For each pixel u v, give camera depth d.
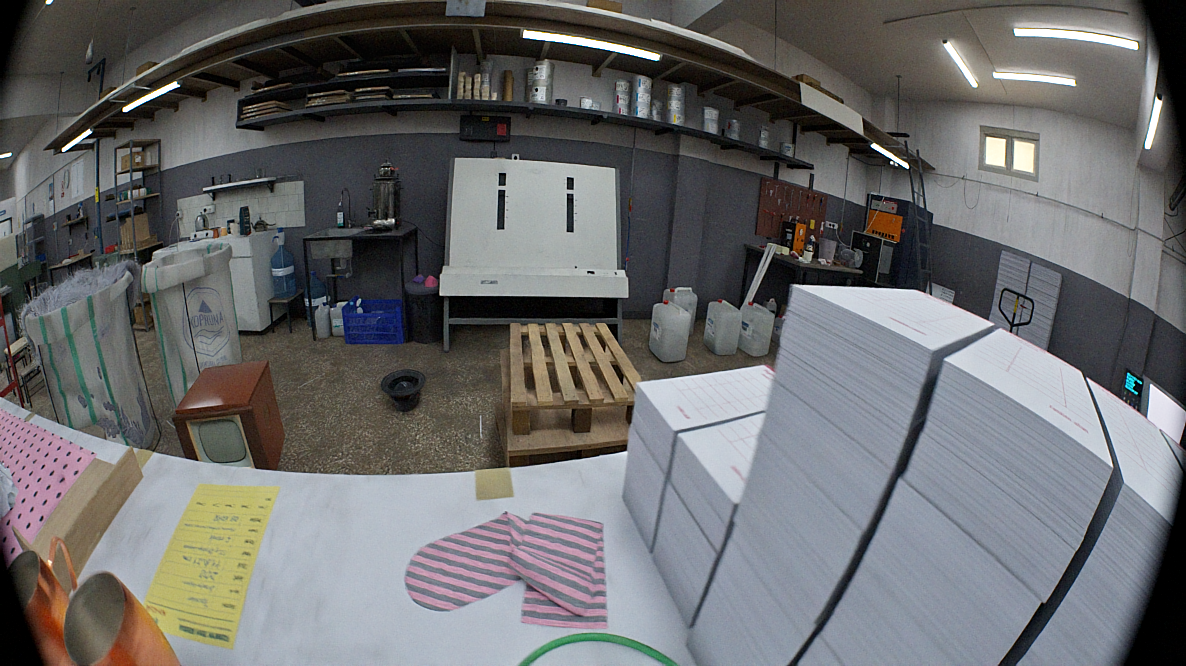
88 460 0.153
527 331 2.042
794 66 3.820
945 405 0.086
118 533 0.131
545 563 0.301
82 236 1.671
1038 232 1.896
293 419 1.817
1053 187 1.578
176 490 0.238
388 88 2.564
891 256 3.553
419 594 0.265
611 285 3.200
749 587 0.187
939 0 1.557
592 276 3.166
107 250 1.782
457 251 3.037
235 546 0.229
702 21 2.884
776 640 0.157
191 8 1.726
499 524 0.360
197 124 2.313
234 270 2.465
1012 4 0.901
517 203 3.180
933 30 1.974
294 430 1.732
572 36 2.425
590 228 3.335
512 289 2.991
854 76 3.885
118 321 0.867
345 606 0.232
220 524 0.240
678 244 3.958
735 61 2.623
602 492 0.423
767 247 3.843
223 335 1.625
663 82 3.557
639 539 0.360
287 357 2.477
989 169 2.574
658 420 0.330
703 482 0.258
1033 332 1.774
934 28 1.937
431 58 2.980
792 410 0.166
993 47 1.501
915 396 0.100
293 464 1.496
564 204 3.285
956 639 0.058
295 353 2.564
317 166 2.947
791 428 0.166
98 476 0.151
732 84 3.231
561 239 3.265
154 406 1.364
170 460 0.268
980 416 0.071
